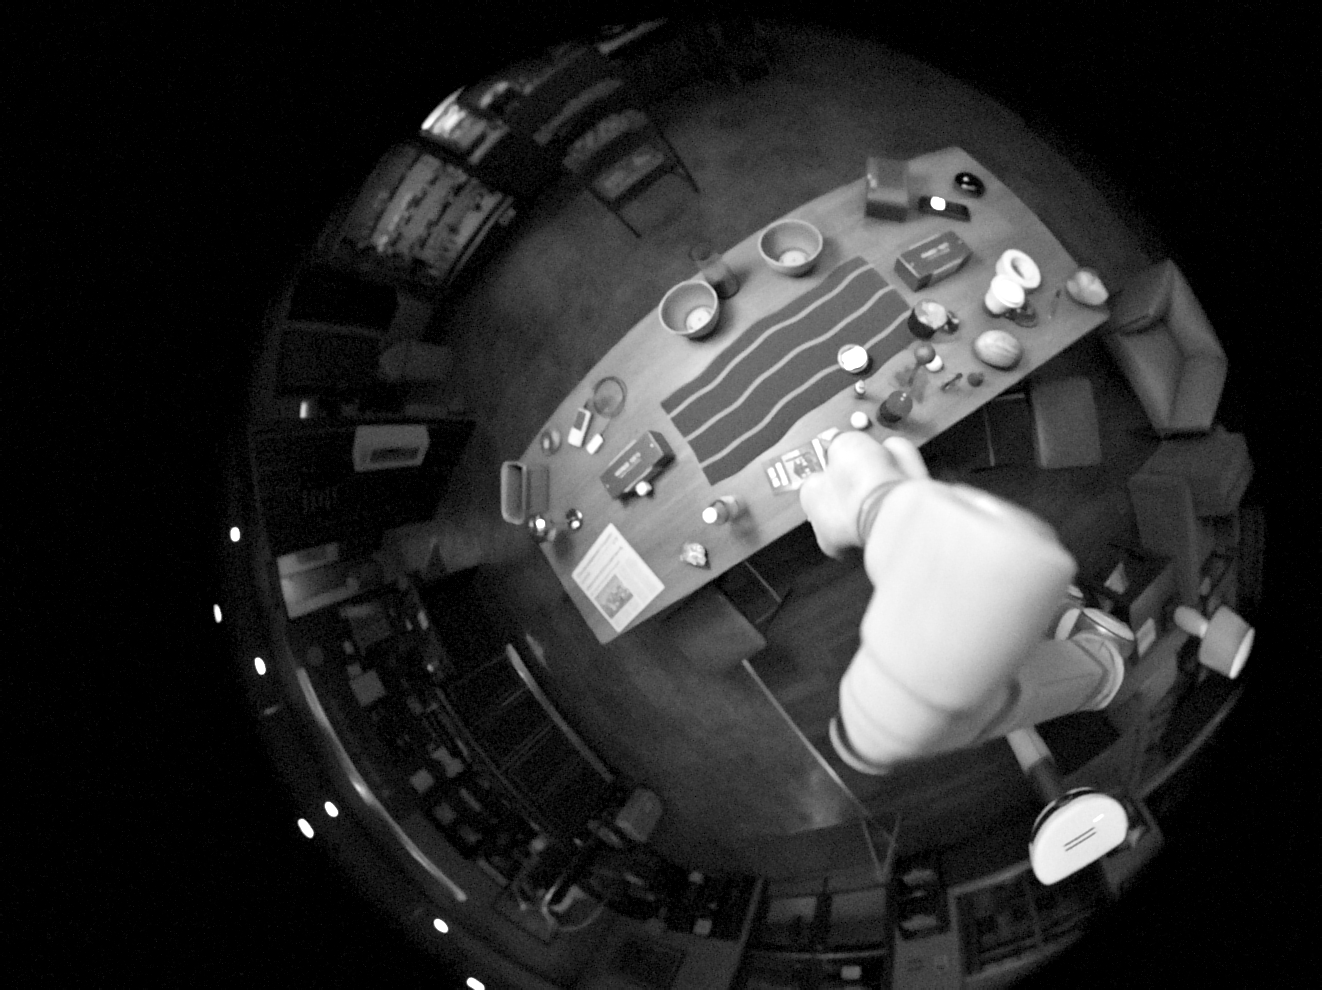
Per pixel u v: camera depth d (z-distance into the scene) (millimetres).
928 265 549
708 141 1284
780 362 779
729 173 1352
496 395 2201
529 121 438
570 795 2168
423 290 2377
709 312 784
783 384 791
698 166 1374
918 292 636
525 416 2143
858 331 708
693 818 2670
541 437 999
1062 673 145
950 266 540
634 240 1632
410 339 1953
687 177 1276
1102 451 1153
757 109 1094
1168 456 757
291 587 2161
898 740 120
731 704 2156
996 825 1791
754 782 2298
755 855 2620
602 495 1002
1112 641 210
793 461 827
